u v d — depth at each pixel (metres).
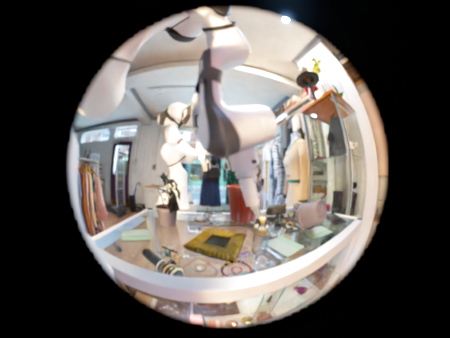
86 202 0.518
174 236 1.714
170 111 0.637
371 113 0.320
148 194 2.403
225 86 1.925
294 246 0.241
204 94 0.183
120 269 0.089
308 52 0.754
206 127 0.185
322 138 0.972
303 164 0.800
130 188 2.608
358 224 0.210
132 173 2.681
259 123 0.209
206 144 0.199
